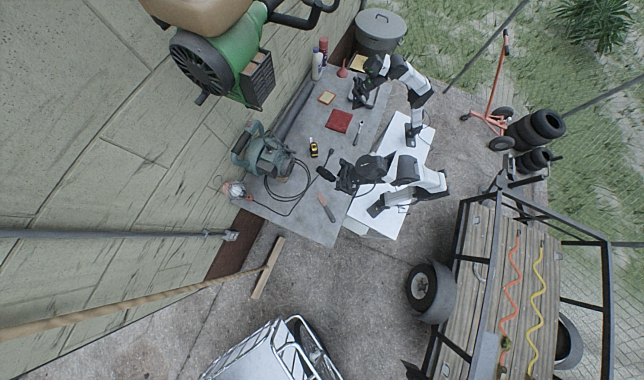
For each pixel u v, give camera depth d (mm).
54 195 273
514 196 1077
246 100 380
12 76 183
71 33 219
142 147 403
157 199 500
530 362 1004
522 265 1205
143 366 1251
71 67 236
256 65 317
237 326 1383
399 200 728
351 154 1017
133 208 435
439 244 1627
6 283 236
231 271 1325
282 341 1097
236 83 320
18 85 191
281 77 904
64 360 1215
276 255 1474
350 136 1053
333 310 1445
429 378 1000
